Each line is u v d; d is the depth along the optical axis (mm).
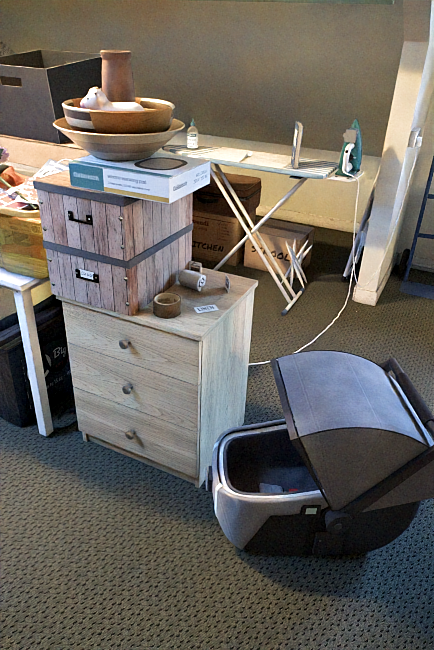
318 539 1609
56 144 2380
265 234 3492
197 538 1713
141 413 1823
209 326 1575
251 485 1770
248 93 3565
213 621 1476
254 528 1588
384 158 2821
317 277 3561
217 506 1627
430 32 2449
